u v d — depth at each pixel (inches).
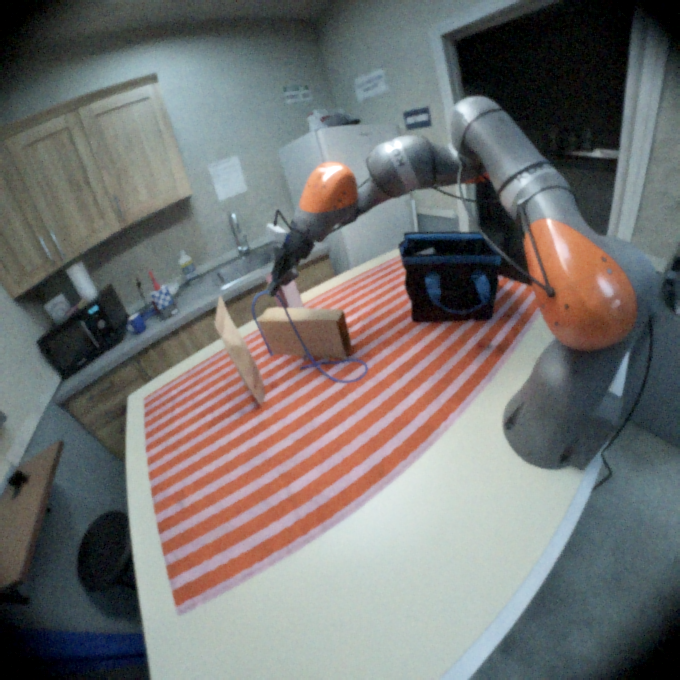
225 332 26.36
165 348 48.77
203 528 18.43
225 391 33.86
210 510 20.01
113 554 20.93
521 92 66.55
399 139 18.67
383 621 10.92
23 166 23.86
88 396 40.54
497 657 17.78
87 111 26.76
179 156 42.20
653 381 30.88
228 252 69.60
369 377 30.62
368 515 18.01
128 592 24.51
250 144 59.42
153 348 47.15
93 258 47.90
